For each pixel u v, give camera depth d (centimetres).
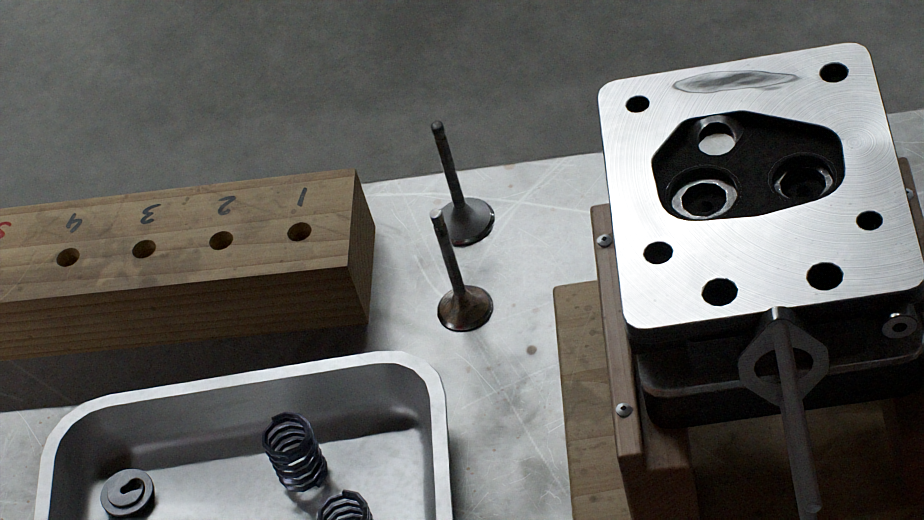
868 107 67.8
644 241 65.8
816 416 71.4
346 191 80.8
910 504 68.2
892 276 62.8
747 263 64.3
